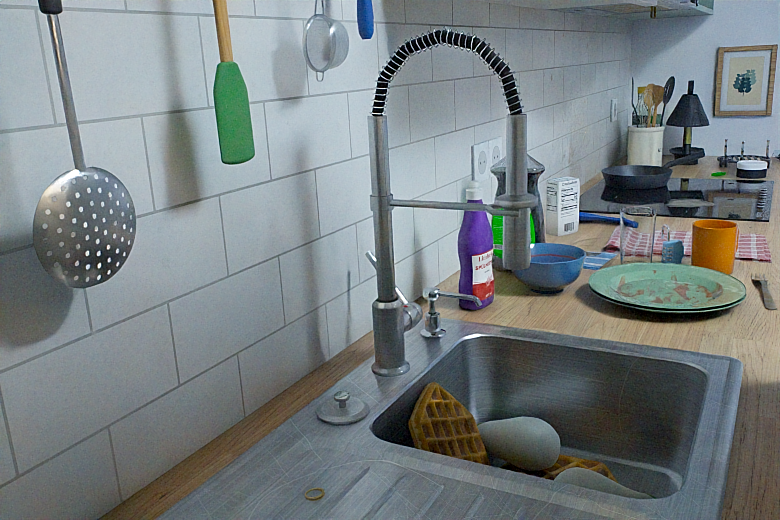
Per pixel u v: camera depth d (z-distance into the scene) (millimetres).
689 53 2824
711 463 759
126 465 748
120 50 696
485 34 1523
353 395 957
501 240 1458
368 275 1166
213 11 804
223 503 734
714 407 876
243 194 875
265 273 927
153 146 743
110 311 713
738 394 907
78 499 698
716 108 2810
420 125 1287
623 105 2888
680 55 2841
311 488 763
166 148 759
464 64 1438
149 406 769
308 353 1031
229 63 738
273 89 909
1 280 609
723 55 2751
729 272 1374
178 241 786
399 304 996
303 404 944
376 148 936
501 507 714
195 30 782
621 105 2852
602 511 696
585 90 2321
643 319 1179
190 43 777
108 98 689
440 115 1358
